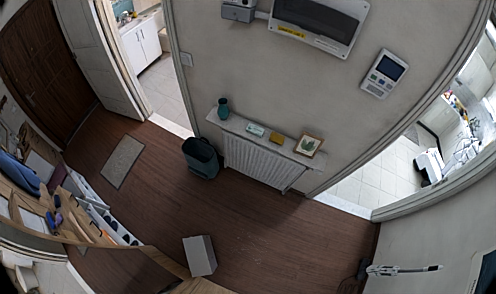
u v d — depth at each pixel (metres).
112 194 1.474
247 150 1.239
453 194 0.660
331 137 0.919
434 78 0.386
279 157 1.124
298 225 1.558
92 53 1.103
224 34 0.699
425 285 0.471
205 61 0.876
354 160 0.972
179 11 0.664
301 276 1.283
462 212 0.494
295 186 1.638
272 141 1.031
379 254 1.255
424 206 0.925
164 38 2.462
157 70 2.521
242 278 1.253
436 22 0.249
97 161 1.629
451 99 1.696
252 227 1.521
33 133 0.866
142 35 1.957
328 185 1.319
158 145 1.854
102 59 1.159
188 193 1.625
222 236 1.449
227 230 1.484
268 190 1.726
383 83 0.520
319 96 0.753
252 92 0.921
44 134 1.169
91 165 1.585
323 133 0.924
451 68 0.297
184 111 2.133
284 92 0.828
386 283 0.896
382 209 1.475
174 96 2.251
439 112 2.023
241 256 1.366
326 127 0.880
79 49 1.064
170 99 2.217
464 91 1.639
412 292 0.545
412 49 0.380
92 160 1.621
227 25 0.656
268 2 0.515
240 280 1.241
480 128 1.210
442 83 0.361
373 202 1.710
